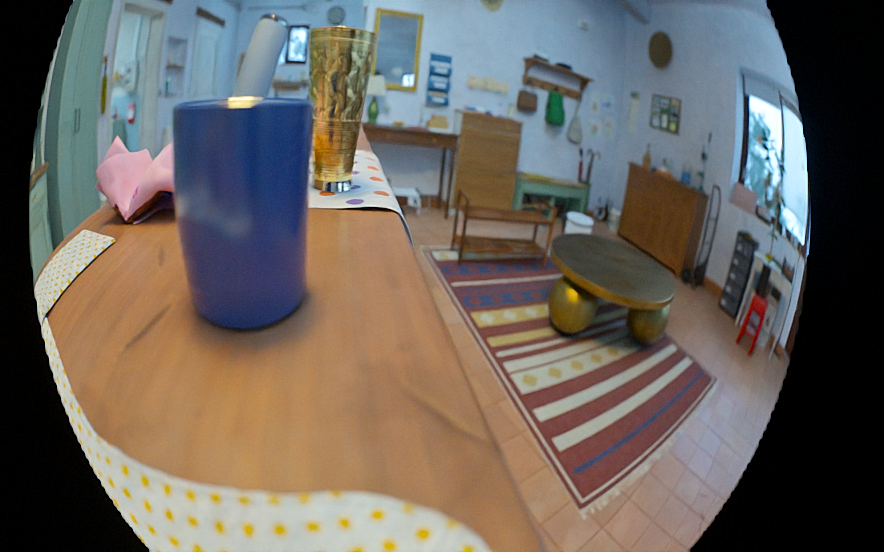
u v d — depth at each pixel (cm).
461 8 349.1
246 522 5.9
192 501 5.5
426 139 342.9
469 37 360.9
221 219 12.2
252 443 9.0
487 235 342.2
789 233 129.8
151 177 21.8
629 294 153.7
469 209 277.8
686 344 173.1
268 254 14.0
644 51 366.6
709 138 253.1
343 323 16.7
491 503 8.4
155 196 23.3
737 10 159.4
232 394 10.7
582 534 71.6
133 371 9.0
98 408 5.7
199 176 11.5
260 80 58.2
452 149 351.6
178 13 300.8
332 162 36.4
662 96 342.0
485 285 244.0
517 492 8.8
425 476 9.3
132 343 10.4
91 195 140.8
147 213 23.1
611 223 412.8
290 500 7.2
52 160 79.7
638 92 391.0
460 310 210.1
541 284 253.6
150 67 276.2
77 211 118.9
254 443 9.0
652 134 370.1
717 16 206.3
